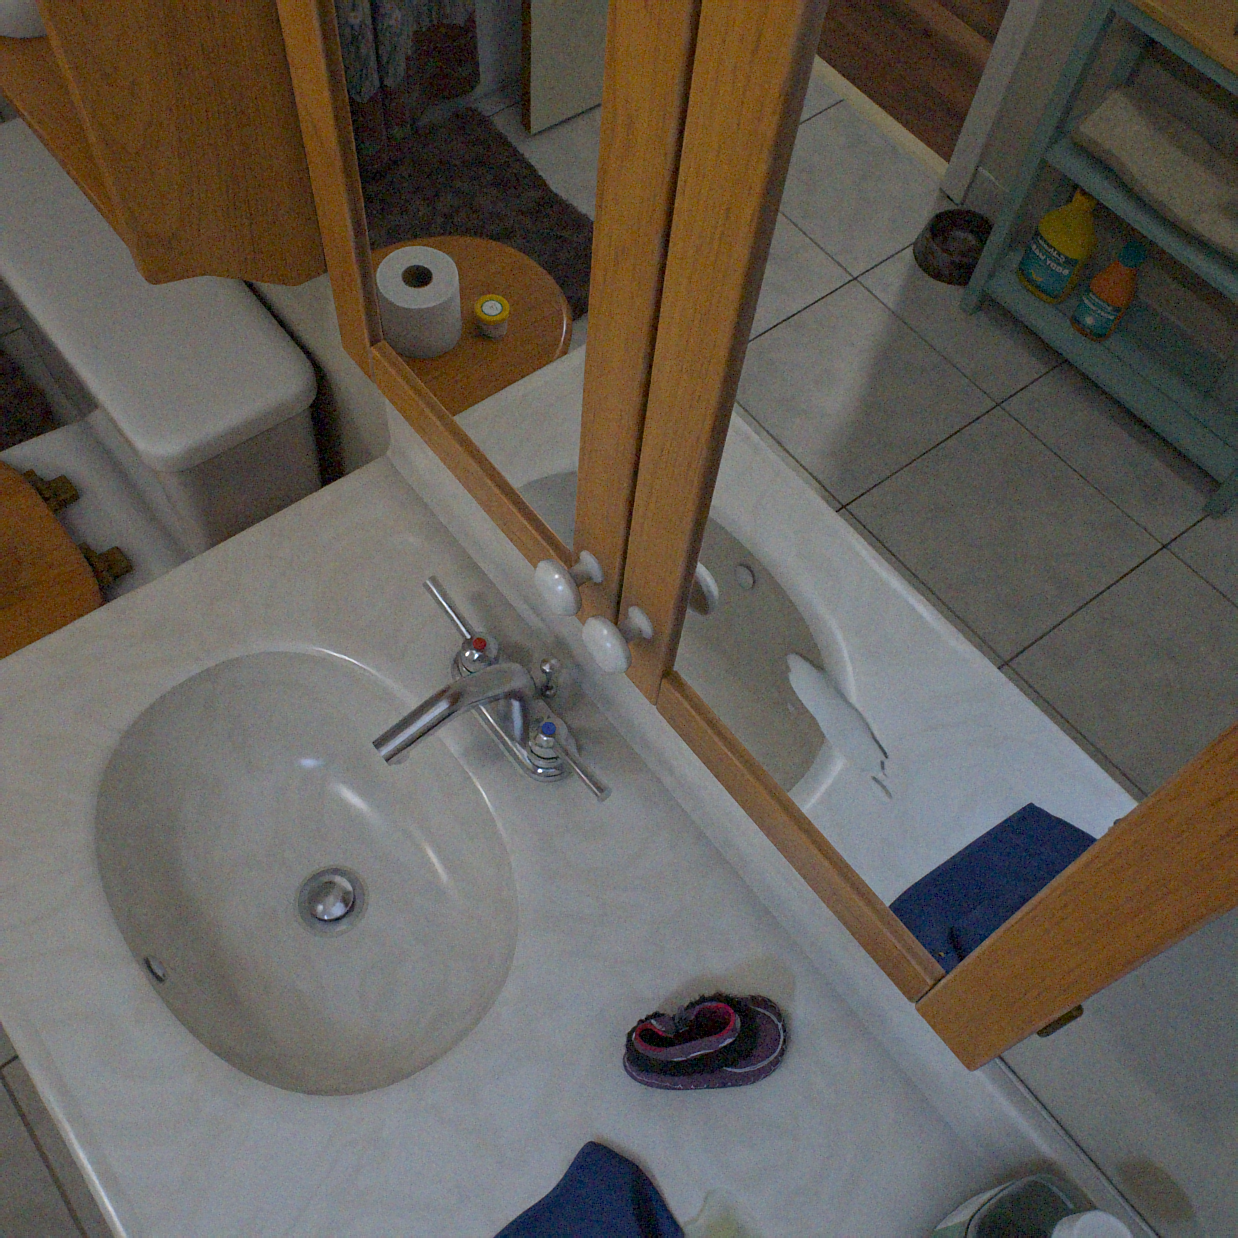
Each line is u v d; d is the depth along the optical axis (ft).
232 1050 3.515
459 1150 3.235
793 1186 3.237
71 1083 3.274
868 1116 3.326
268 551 4.066
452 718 3.448
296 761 4.164
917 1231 3.206
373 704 3.980
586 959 3.480
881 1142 3.298
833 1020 3.437
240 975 3.843
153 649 3.875
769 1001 3.425
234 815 4.091
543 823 3.663
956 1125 3.317
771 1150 3.273
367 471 4.232
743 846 3.556
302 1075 3.577
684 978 3.469
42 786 3.648
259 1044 3.661
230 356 4.598
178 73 3.278
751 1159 3.261
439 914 3.971
